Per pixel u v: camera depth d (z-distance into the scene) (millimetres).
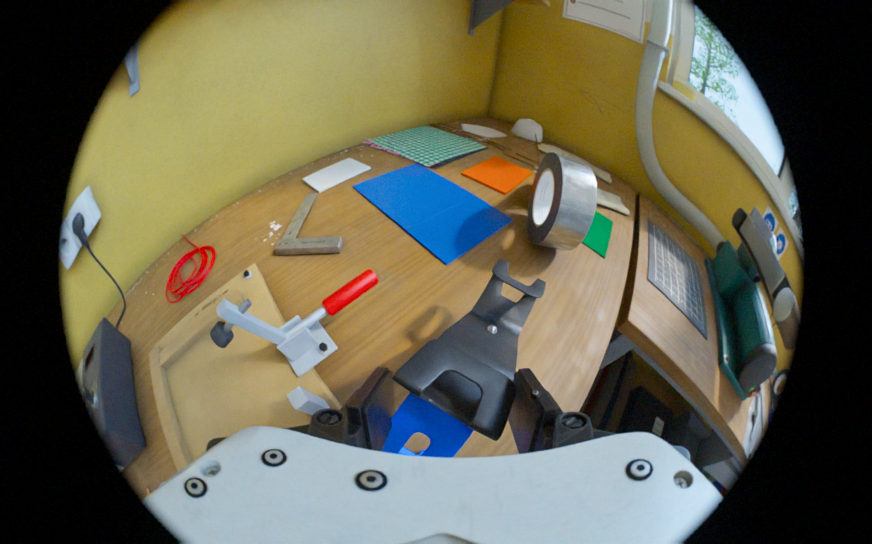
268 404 146
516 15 480
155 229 240
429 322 241
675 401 648
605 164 650
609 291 281
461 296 265
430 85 592
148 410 91
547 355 221
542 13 414
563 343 230
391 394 102
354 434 62
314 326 198
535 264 305
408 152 503
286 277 263
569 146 720
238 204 368
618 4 192
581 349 224
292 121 395
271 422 136
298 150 453
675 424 513
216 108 239
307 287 257
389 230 328
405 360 213
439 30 452
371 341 223
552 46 499
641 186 578
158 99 112
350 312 242
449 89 652
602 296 275
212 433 109
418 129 627
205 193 321
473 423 75
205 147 268
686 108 279
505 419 78
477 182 436
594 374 203
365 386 84
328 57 342
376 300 254
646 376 788
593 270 306
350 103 469
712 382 153
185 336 152
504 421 77
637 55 301
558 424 56
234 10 106
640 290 286
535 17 444
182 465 62
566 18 375
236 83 238
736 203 253
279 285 255
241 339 179
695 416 434
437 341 108
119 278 167
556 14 385
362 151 514
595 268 310
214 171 315
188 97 171
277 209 354
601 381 745
